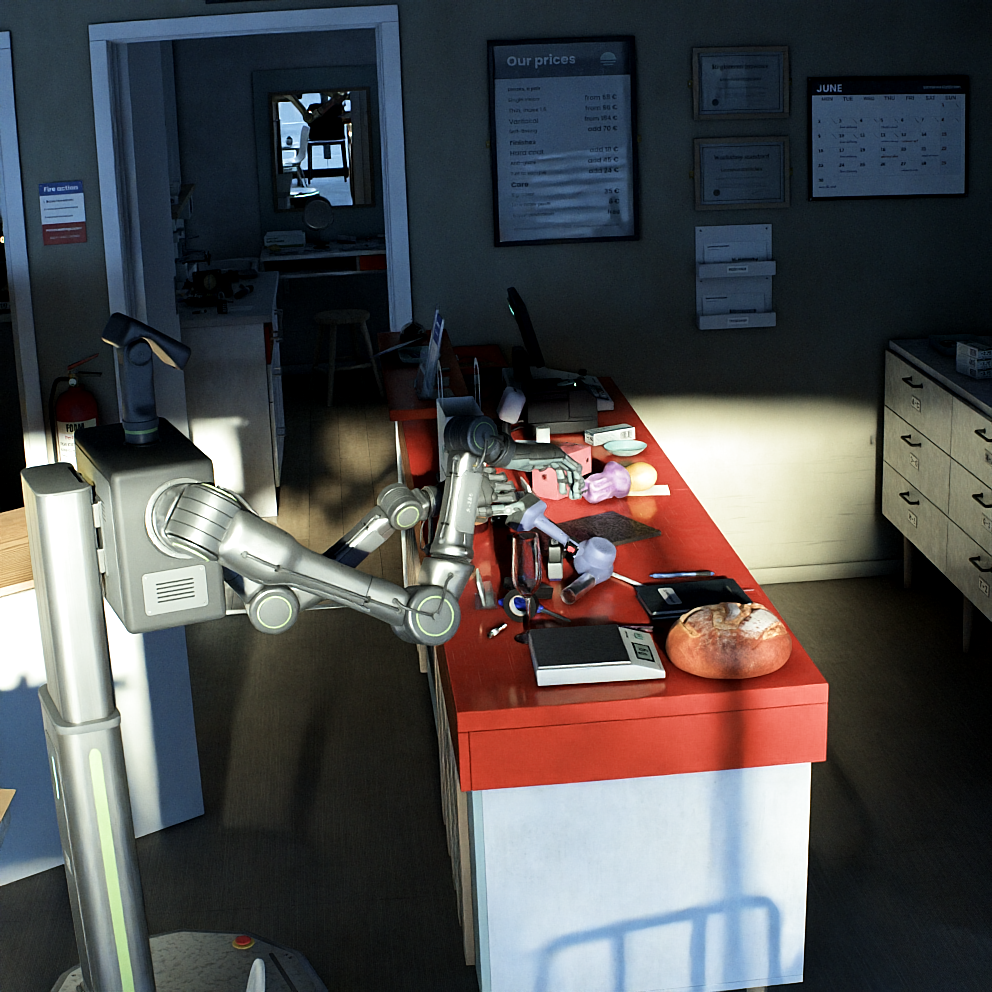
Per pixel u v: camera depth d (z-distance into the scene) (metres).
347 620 6.253
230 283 7.645
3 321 7.316
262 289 7.784
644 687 3.290
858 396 6.289
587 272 6.054
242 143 9.631
